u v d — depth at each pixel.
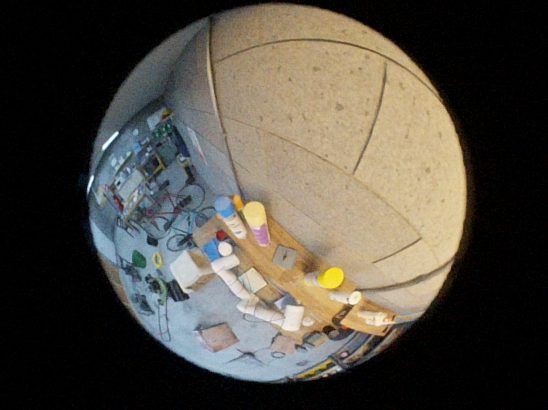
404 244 0.171
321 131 0.207
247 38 0.117
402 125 0.092
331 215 0.327
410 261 0.160
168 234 2.075
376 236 0.237
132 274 0.927
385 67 0.051
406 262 0.174
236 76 0.232
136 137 1.999
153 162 2.998
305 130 0.230
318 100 0.168
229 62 0.202
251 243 0.617
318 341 0.550
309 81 0.151
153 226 2.134
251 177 0.558
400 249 0.191
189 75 0.364
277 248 0.588
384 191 0.174
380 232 0.222
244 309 0.667
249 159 0.467
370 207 0.217
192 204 2.554
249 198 0.770
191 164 3.141
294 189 0.381
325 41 0.074
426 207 0.104
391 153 0.131
